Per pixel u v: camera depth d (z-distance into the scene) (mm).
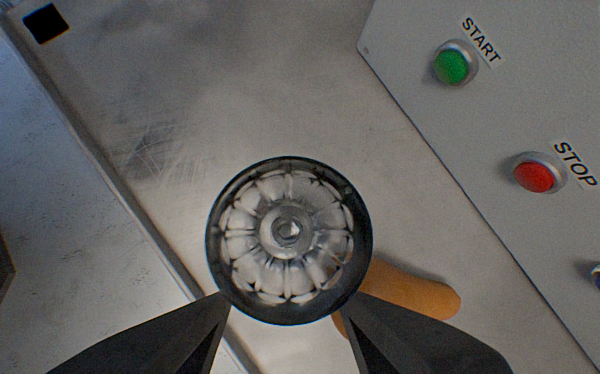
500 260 284
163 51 273
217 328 116
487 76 186
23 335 312
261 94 278
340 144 280
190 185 263
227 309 129
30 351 311
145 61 271
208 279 257
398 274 223
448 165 278
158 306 327
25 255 320
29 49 262
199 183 264
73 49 265
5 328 311
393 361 82
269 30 285
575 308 251
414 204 281
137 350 72
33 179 328
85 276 323
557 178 181
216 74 276
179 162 264
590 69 138
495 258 284
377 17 236
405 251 276
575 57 140
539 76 159
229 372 327
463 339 76
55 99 244
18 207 324
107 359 68
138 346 75
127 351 72
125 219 333
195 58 275
